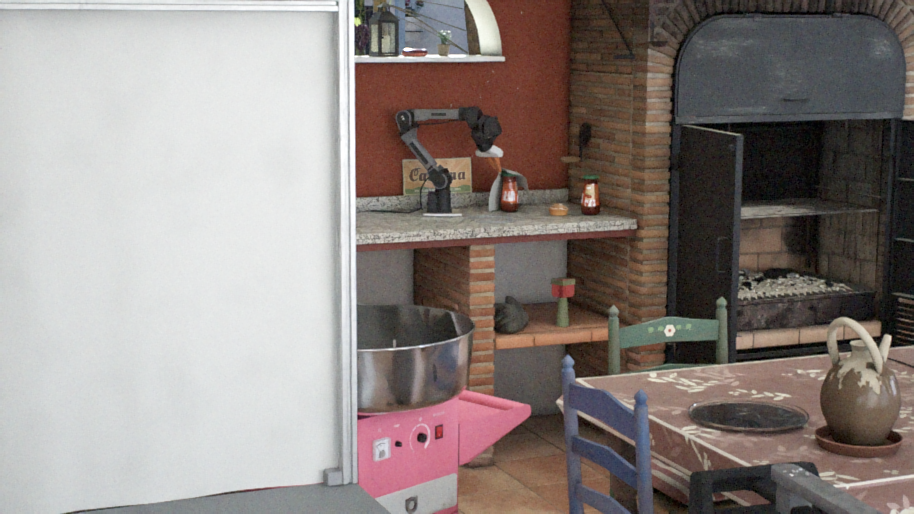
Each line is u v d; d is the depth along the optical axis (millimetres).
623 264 5770
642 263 5642
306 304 2740
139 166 2585
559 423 6172
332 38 2691
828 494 2421
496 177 6062
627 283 5757
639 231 5636
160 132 2591
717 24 5577
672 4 5519
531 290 6191
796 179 6482
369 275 5904
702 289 5412
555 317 5909
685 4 5535
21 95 2488
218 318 2688
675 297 5720
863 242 6264
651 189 5596
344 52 2664
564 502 5157
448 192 5740
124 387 2635
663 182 5619
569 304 6182
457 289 5554
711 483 2626
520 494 5243
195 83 2604
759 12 6283
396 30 5869
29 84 2491
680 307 5630
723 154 5185
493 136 5657
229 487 2747
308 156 2701
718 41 5590
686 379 3809
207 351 2686
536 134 6102
